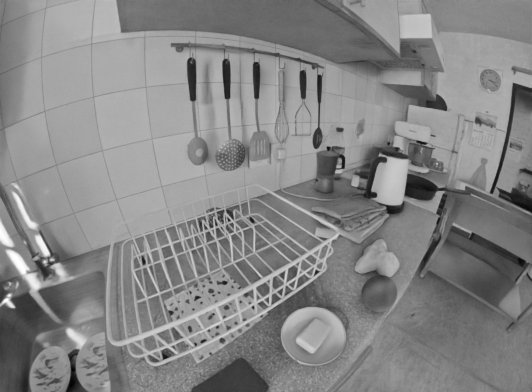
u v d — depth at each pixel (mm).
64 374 163
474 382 384
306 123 791
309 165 902
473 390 344
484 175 1337
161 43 356
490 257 1277
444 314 921
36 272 271
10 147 175
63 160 303
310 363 212
